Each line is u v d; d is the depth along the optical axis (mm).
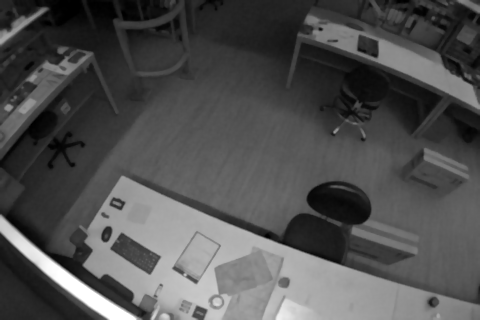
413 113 3160
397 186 2521
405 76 2342
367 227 1817
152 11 3724
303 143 2764
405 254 1752
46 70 1983
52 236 2040
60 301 122
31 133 1993
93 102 2974
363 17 2935
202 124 2839
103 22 4107
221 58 3510
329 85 3320
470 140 2839
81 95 2649
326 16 2827
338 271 1285
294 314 1117
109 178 2418
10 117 1670
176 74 3288
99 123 2792
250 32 3939
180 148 2654
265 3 4607
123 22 2171
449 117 2661
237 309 1166
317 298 1206
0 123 1614
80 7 4546
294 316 1112
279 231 2228
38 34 2023
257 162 2607
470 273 1971
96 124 2783
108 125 2781
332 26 2692
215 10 4323
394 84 3025
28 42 1951
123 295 1149
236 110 2975
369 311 1160
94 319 119
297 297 1209
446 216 2332
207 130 2797
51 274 493
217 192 2407
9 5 3579
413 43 2710
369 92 2200
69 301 123
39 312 99
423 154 2237
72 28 4034
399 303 1175
